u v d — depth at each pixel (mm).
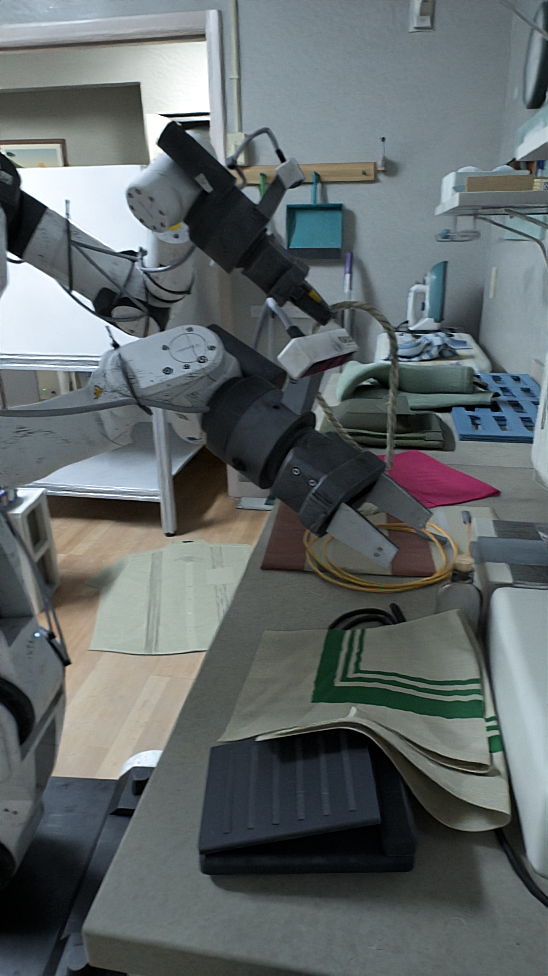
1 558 926
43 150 4887
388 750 398
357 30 2377
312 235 2665
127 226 2293
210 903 353
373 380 1571
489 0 2274
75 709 1789
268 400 551
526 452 1075
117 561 2598
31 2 2527
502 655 456
